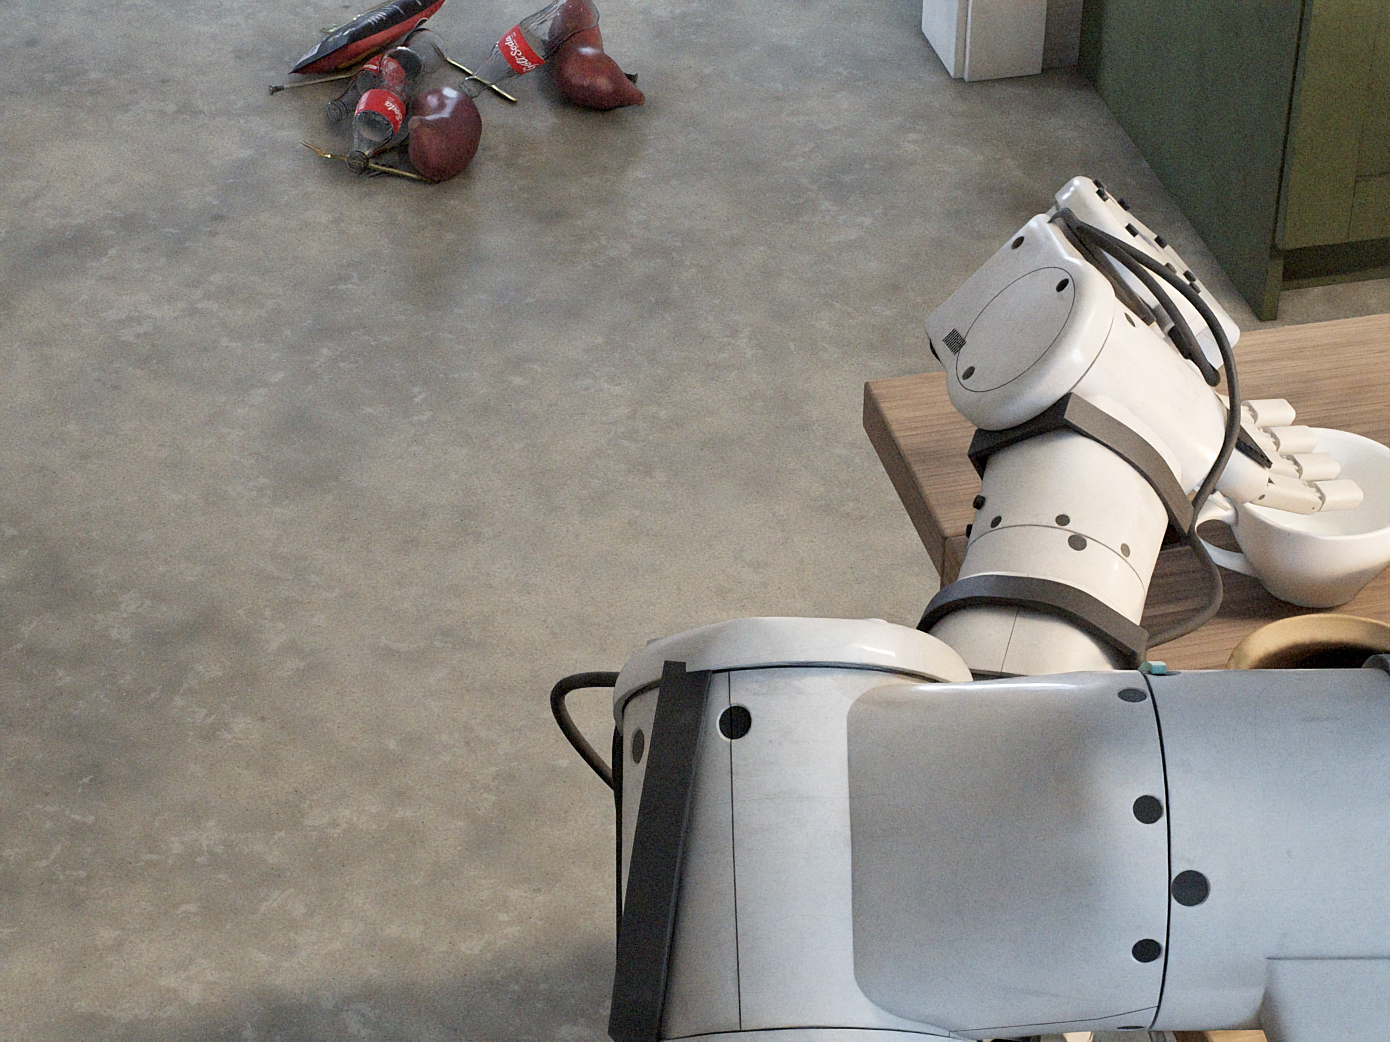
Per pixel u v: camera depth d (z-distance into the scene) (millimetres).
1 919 2668
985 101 3767
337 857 2731
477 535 3091
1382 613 1749
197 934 2655
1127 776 916
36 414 3246
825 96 3773
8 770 2816
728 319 3394
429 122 3557
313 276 3454
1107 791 914
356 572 3044
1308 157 3270
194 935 2655
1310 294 3442
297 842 2745
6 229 3525
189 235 3518
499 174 3626
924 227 3544
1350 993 923
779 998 936
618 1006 954
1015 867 923
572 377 3306
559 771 2820
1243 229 3409
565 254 3493
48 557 3058
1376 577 1774
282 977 2617
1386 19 3209
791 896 944
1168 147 3587
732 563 3060
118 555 3062
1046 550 1350
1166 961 919
